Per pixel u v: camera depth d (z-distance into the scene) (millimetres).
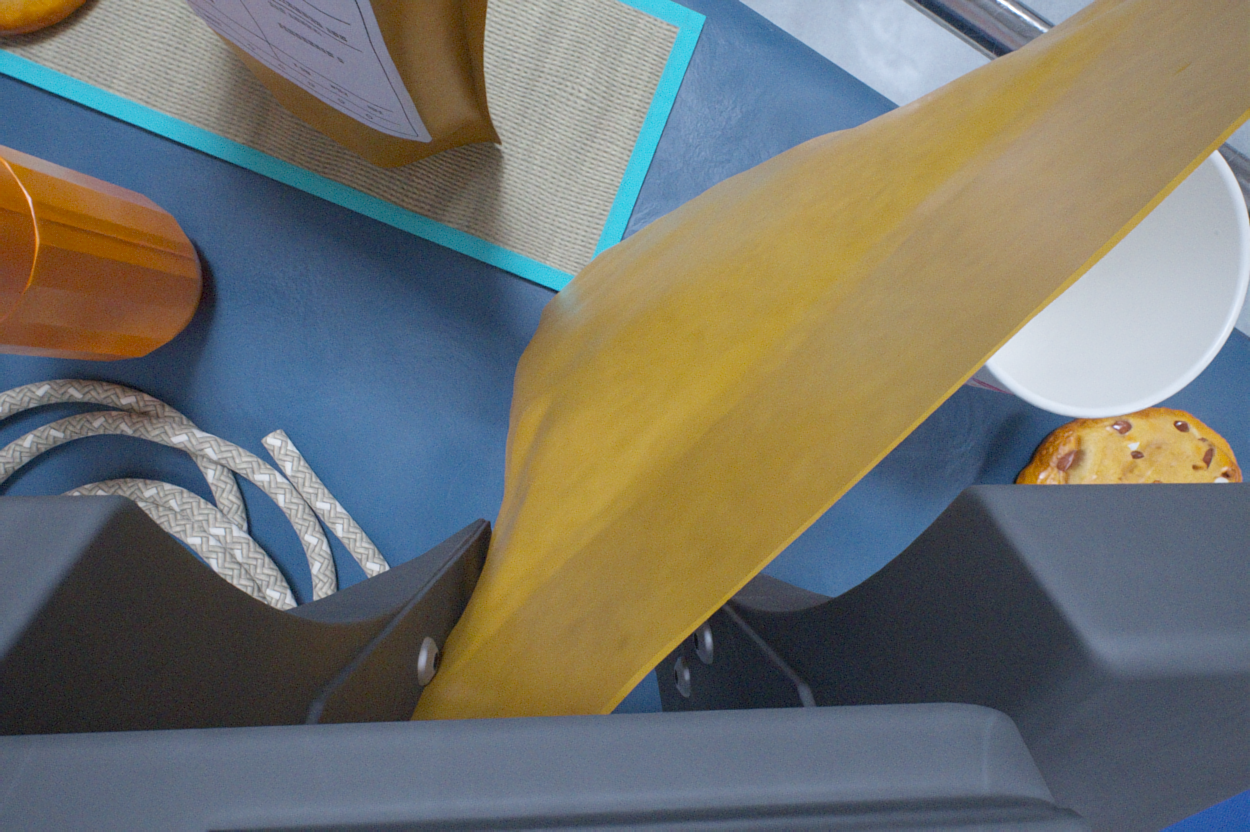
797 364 72
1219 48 55
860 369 58
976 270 57
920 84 1038
